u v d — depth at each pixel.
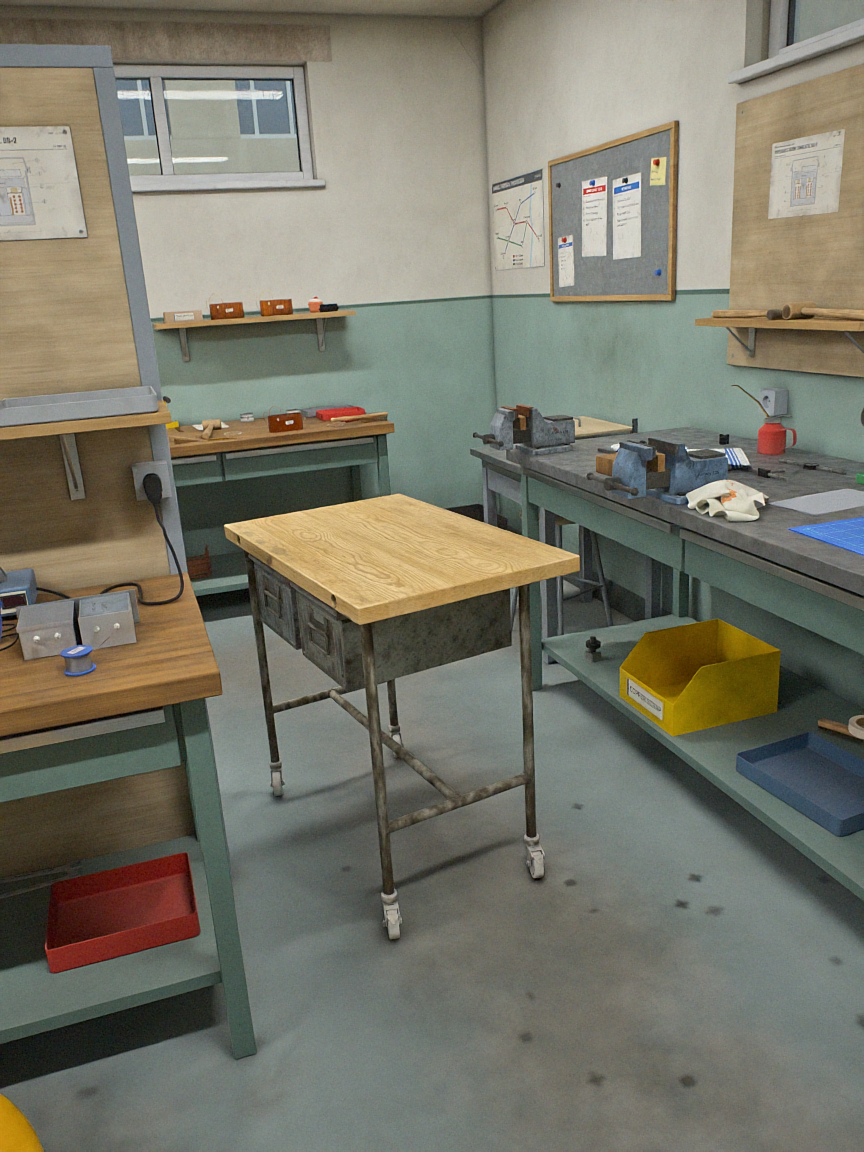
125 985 1.814
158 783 2.288
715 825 2.524
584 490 2.739
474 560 2.147
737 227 2.963
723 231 3.067
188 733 1.629
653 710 2.723
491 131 4.651
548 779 2.809
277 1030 1.916
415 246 4.758
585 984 1.988
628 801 2.665
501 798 2.722
